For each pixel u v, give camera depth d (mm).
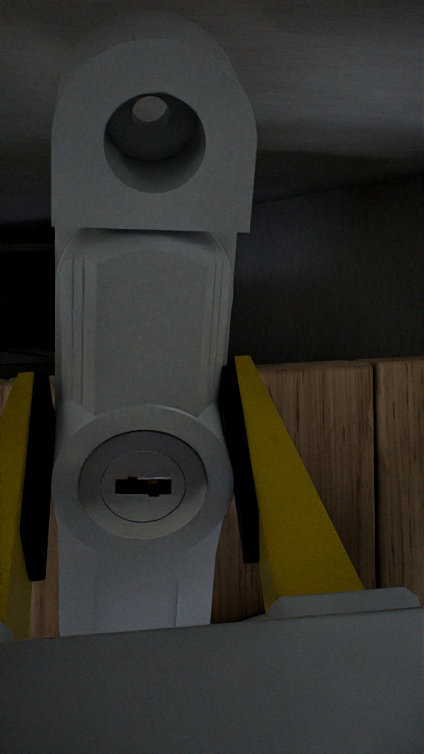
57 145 130
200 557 159
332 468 452
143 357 138
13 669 89
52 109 429
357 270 776
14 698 87
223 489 147
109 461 143
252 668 88
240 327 940
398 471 466
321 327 823
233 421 148
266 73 368
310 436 447
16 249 1235
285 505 131
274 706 85
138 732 84
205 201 135
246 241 923
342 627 91
